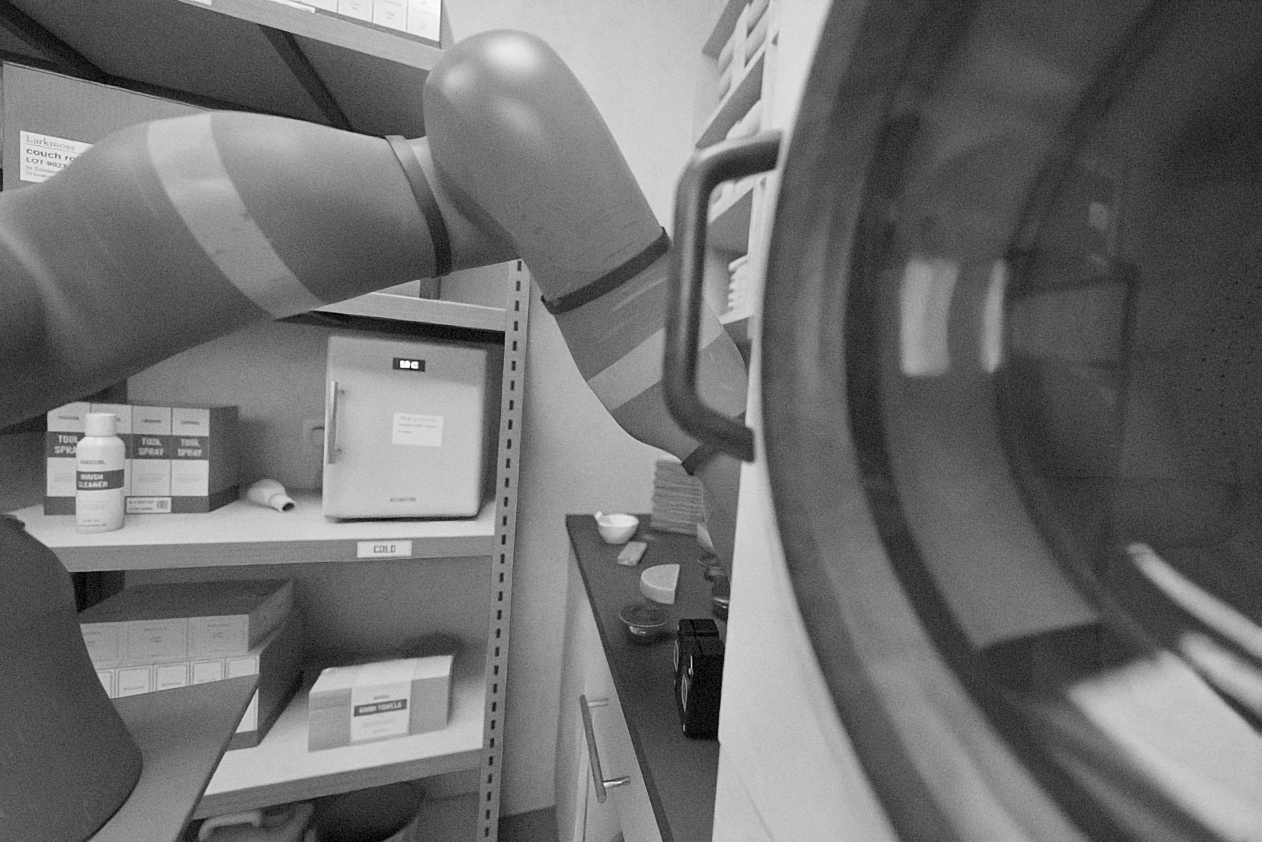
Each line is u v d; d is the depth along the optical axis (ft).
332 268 1.157
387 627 4.149
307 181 1.058
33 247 1.075
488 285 4.207
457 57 1.031
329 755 3.012
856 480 0.662
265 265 1.070
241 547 2.644
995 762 0.449
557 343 4.448
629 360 1.289
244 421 3.691
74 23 2.771
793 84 1.045
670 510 4.258
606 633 2.435
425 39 2.857
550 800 4.780
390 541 2.891
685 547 3.888
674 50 4.604
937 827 0.439
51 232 1.064
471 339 4.172
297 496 3.598
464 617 4.360
